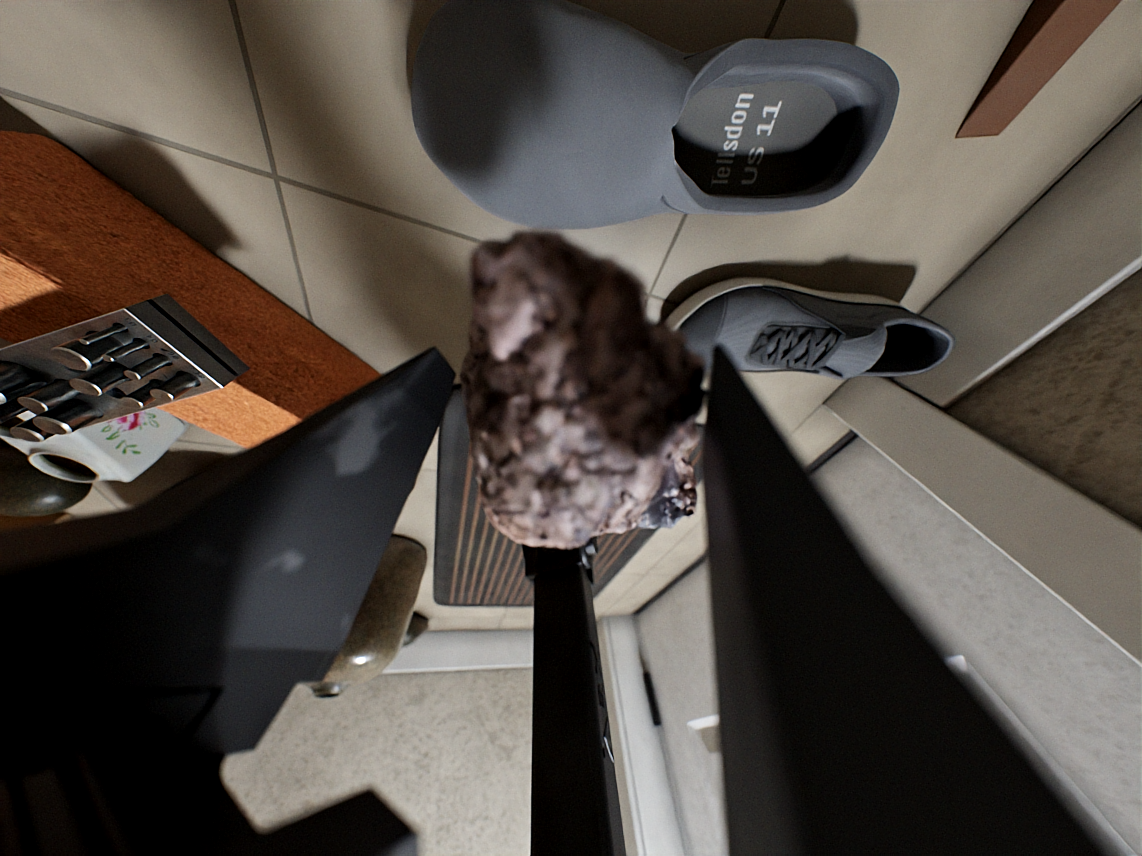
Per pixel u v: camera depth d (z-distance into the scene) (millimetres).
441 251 250
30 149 177
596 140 162
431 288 268
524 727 779
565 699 220
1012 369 269
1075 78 215
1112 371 225
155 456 307
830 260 283
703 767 613
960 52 201
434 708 757
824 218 259
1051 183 257
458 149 174
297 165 208
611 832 175
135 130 191
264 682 59
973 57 204
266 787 605
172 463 372
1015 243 272
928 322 262
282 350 243
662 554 668
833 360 266
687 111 198
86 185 191
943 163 241
